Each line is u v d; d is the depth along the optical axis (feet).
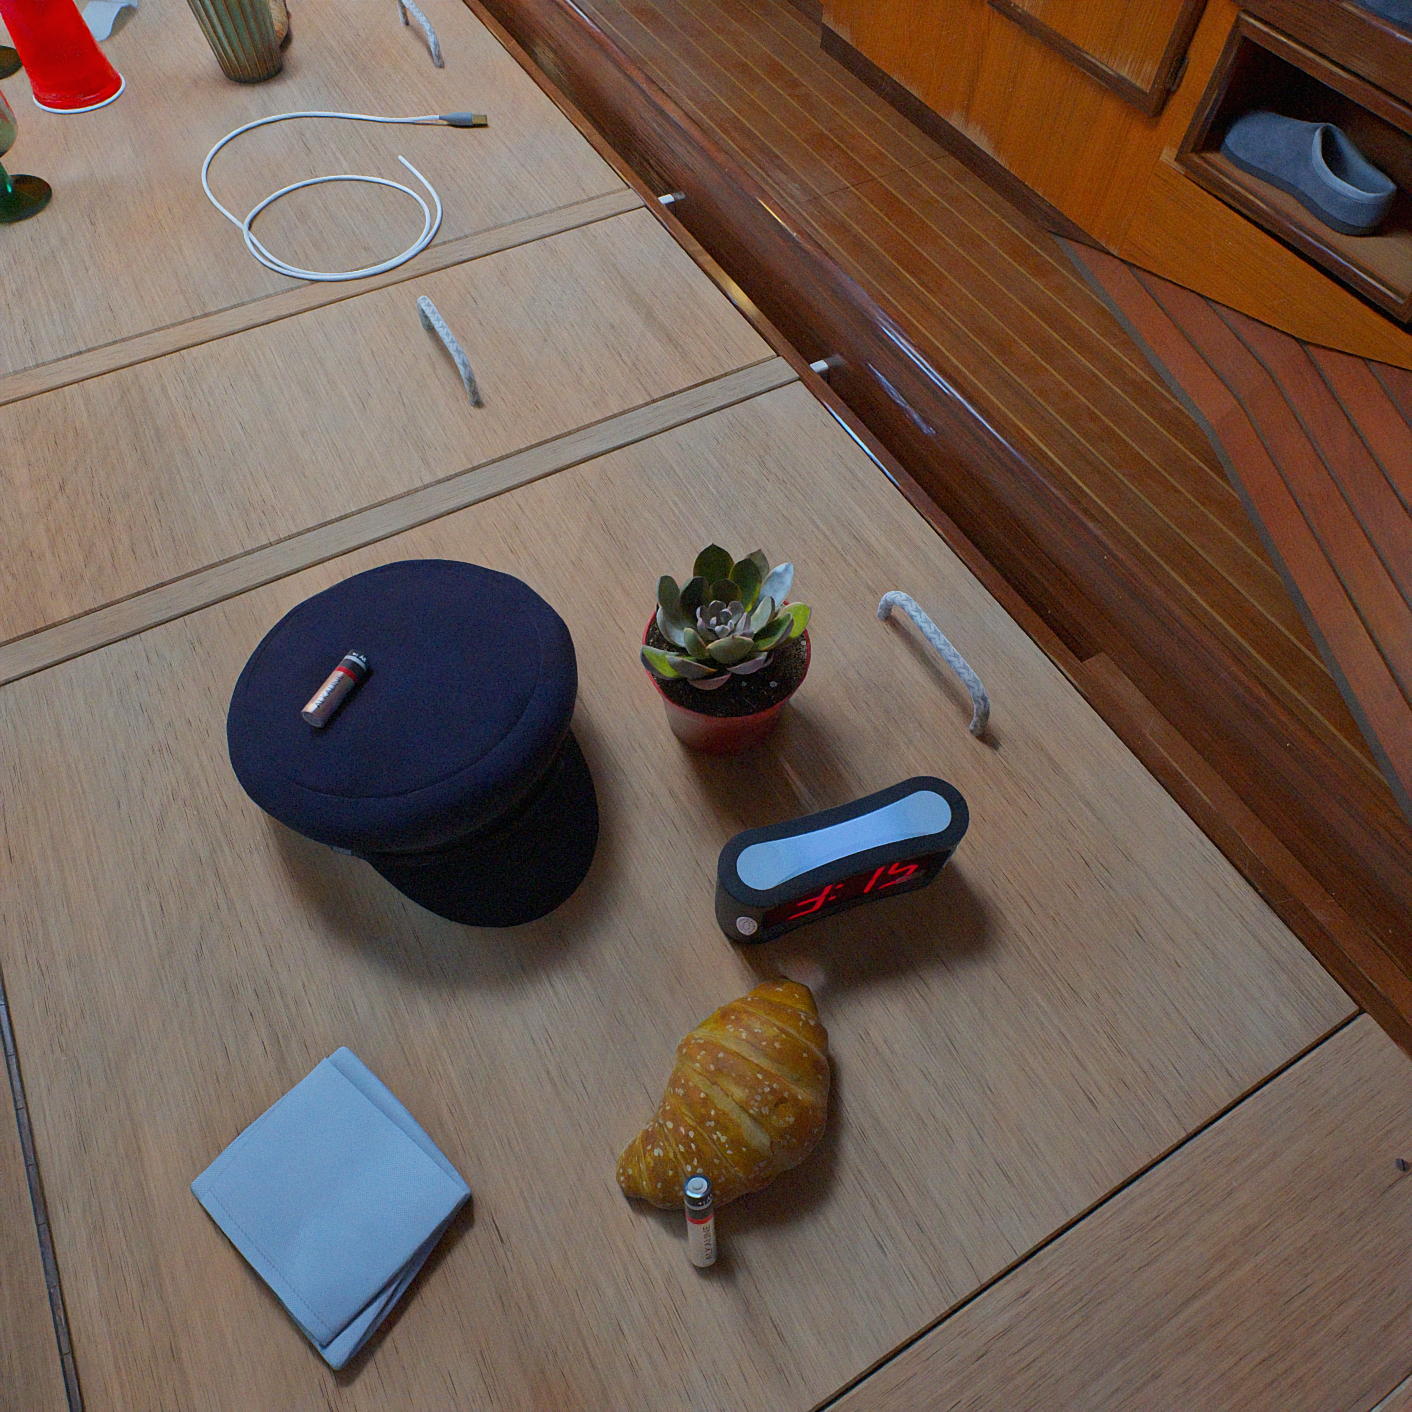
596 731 2.105
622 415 2.620
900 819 1.751
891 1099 1.723
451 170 3.212
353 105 3.410
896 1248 1.602
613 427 2.595
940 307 5.248
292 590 2.290
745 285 3.035
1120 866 1.963
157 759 2.049
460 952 1.846
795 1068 1.603
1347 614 4.052
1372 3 3.833
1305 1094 1.741
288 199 3.109
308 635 1.953
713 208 3.008
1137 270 5.186
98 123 3.319
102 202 3.082
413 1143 1.618
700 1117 1.569
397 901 1.897
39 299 2.827
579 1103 1.710
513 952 1.848
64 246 2.960
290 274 2.893
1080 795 2.046
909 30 5.889
